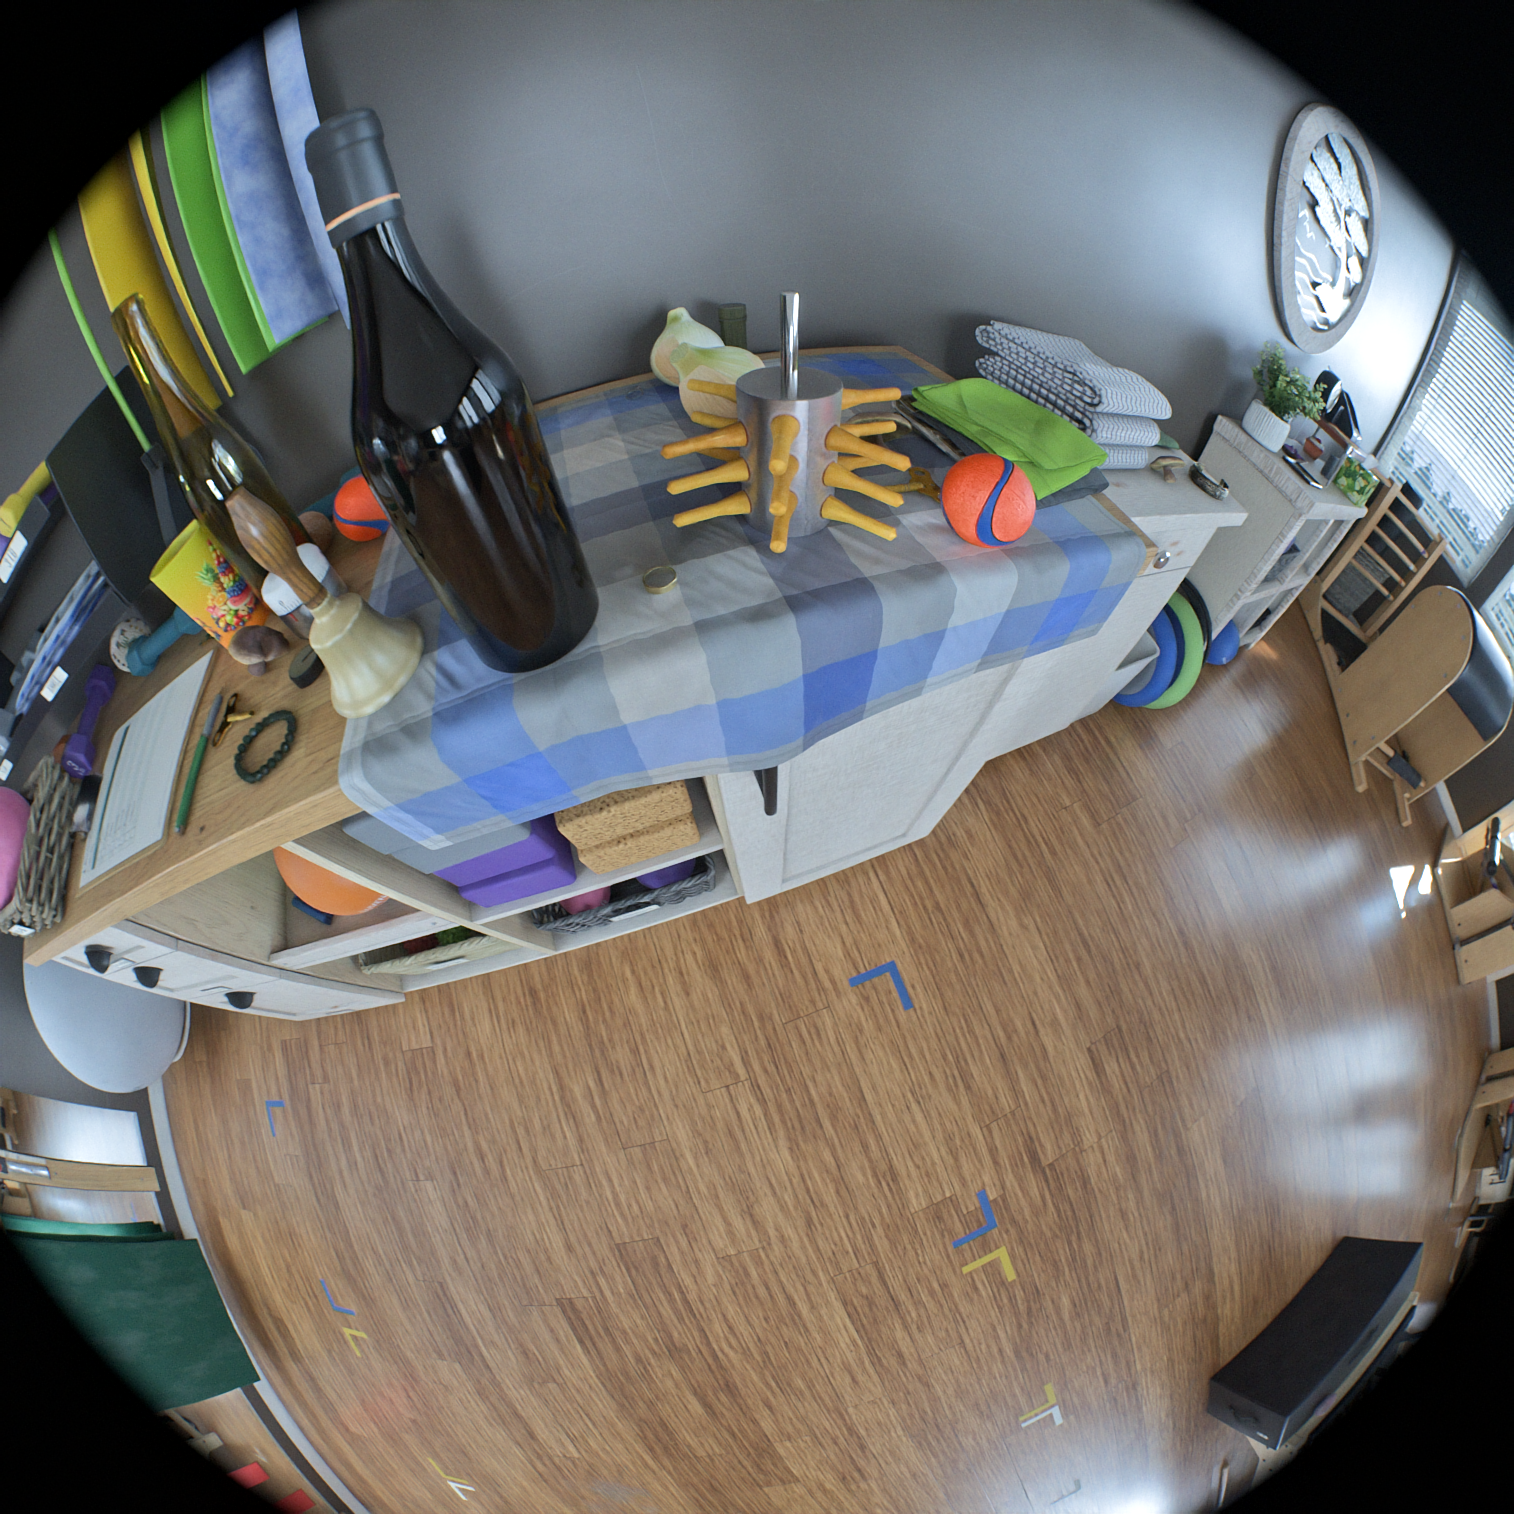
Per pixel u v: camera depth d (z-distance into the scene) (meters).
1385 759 1.061
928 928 1.011
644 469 0.365
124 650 0.298
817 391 0.231
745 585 0.293
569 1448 0.360
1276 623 1.432
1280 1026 0.762
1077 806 1.116
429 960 0.798
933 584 0.288
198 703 0.290
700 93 0.187
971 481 0.260
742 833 0.607
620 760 0.322
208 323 0.165
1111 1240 0.609
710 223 0.342
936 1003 0.937
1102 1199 0.671
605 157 0.238
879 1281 0.655
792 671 0.294
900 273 0.434
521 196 0.250
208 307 0.150
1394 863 0.876
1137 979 0.907
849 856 0.935
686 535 0.319
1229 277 0.353
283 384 0.291
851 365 0.473
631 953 1.014
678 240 0.353
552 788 0.324
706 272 0.397
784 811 0.591
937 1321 0.583
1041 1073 0.842
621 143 0.228
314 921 0.606
